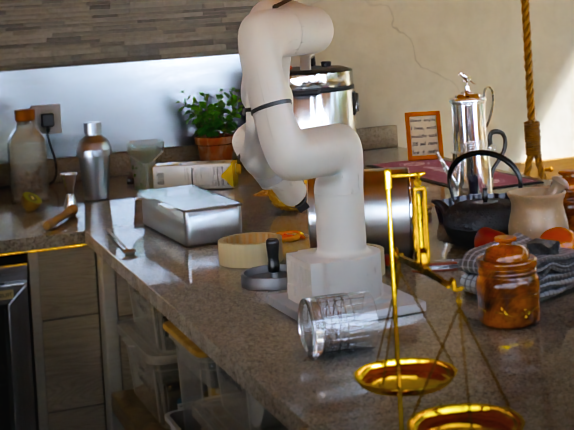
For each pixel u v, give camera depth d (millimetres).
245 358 1784
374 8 4085
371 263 1992
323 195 2001
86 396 2909
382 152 3965
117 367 2874
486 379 1625
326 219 2000
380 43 4092
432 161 3663
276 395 1610
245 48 1974
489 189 2987
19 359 2847
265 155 1960
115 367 2872
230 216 2646
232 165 3386
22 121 3369
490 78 4235
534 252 2037
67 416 2893
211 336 1911
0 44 3637
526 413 1488
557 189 2334
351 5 4057
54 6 3697
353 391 1608
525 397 1545
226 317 2020
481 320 1881
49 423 2878
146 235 2777
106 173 3325
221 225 2638
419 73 4142
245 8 3903
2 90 3656
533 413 1486
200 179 3394
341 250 1994
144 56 3786
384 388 1328
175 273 2370
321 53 4019
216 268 2394
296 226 2781
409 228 2325
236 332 1926
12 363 2842
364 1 4073
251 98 1970
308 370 1709
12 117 3666
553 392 1558
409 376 1401
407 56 4126
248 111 2085
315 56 4012
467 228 2427
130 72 3791
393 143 4085
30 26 3682
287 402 1580
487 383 1608
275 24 1977
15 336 2844
